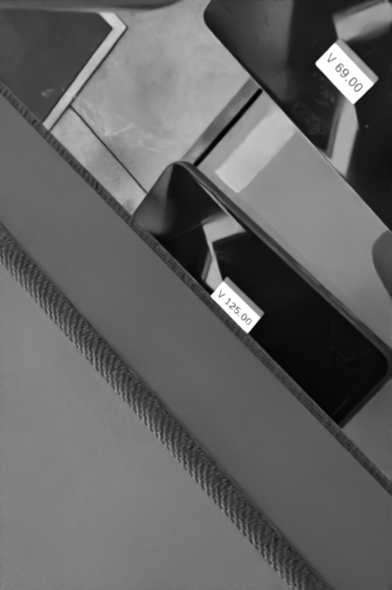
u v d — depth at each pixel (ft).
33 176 0.702
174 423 0.582
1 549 0.664
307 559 0.554
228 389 0.629
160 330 0.641
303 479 0.600
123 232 0.701
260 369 0.658
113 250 0.681
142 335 0.630
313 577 0.544
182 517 0.581
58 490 0.630
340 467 0.623
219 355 0.650
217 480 0.567
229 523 0.563
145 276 0.676
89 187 0.723
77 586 0.631
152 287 0.670
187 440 0.578
